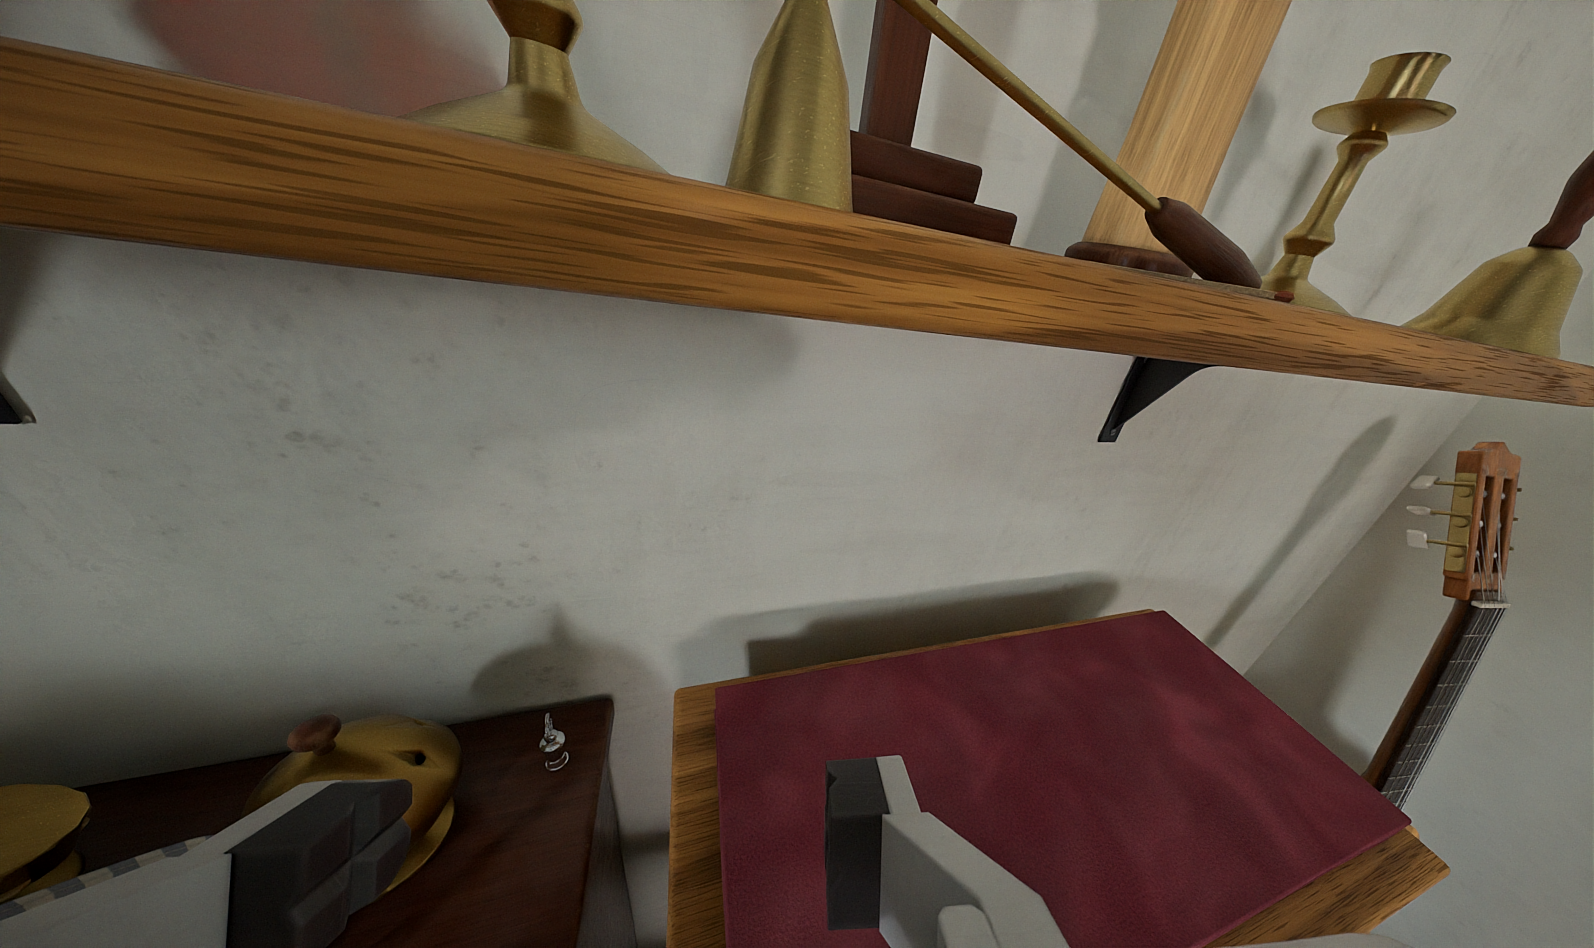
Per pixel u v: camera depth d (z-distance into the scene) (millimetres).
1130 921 246
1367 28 314
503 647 342
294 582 273
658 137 224
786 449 334
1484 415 648
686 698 343
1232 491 562
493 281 77
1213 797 316
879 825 70
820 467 351
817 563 401
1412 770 559
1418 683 536
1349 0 300
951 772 301
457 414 256
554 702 385
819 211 86
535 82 144
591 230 75
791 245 86
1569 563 586
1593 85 410
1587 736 575
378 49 183
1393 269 449
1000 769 308
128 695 275
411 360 237
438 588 303
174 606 259
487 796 317
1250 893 267
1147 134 232
